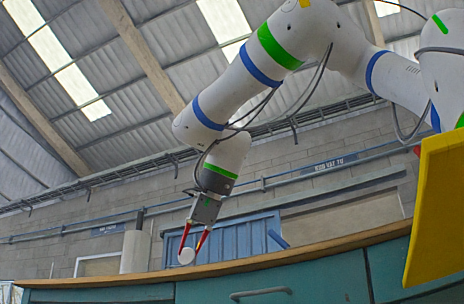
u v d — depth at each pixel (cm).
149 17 869.9
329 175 345.1
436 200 21.5
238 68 79.1
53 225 489.4
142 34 907.8
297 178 353.4
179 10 856.5
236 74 80.0
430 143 17.9
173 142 1167.2
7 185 921.2
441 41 34.0
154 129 1132.9
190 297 79.9
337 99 365.0
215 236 357.2
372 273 65.2
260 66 75.3
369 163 331.9
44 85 1027.3
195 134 92.9
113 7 811.3
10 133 980.4
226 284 78.3
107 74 995.4
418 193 22.1
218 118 88.7
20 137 1018.3
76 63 974.0
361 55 73.1
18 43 908.2
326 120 1006.2
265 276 75.6
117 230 424.6
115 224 432.2
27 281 103.0
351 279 66.6
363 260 67.9
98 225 437.8
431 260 31.0
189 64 965.5
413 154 314.0
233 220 356.3
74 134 1171.3
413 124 332.4
